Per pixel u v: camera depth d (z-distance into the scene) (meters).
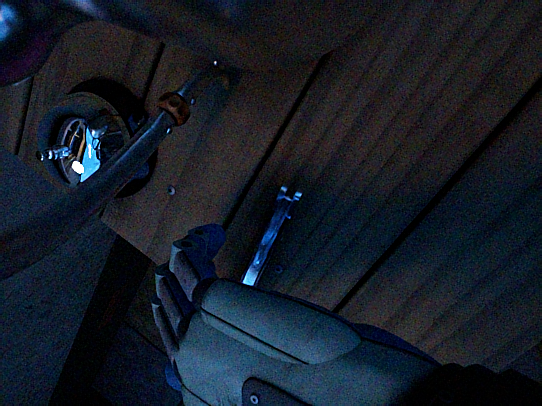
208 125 0.226
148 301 1.423
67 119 0.215
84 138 0.215
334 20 0.124
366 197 0.204
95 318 1.200
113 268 1.065
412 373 0.094
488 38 0.163
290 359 0.106
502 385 0.081
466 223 0.189
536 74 0.160
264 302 0.114
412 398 0.087
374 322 0.225
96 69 0.244
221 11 0.086
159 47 0.224
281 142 0.213
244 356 0.113
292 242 0.230
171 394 1.543
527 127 0.167
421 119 0.182
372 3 0.134
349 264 0.220
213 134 0.227
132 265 1.198
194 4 0.079
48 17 0.081
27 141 0.288
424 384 0.089
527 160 0.171
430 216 0.194
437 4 0.166
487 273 0.193
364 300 0.223
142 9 0.077
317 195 0.214
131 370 1.592
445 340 0.212
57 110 0.218
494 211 0.182
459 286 0.200
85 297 1.026
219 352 0.116
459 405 0.080
